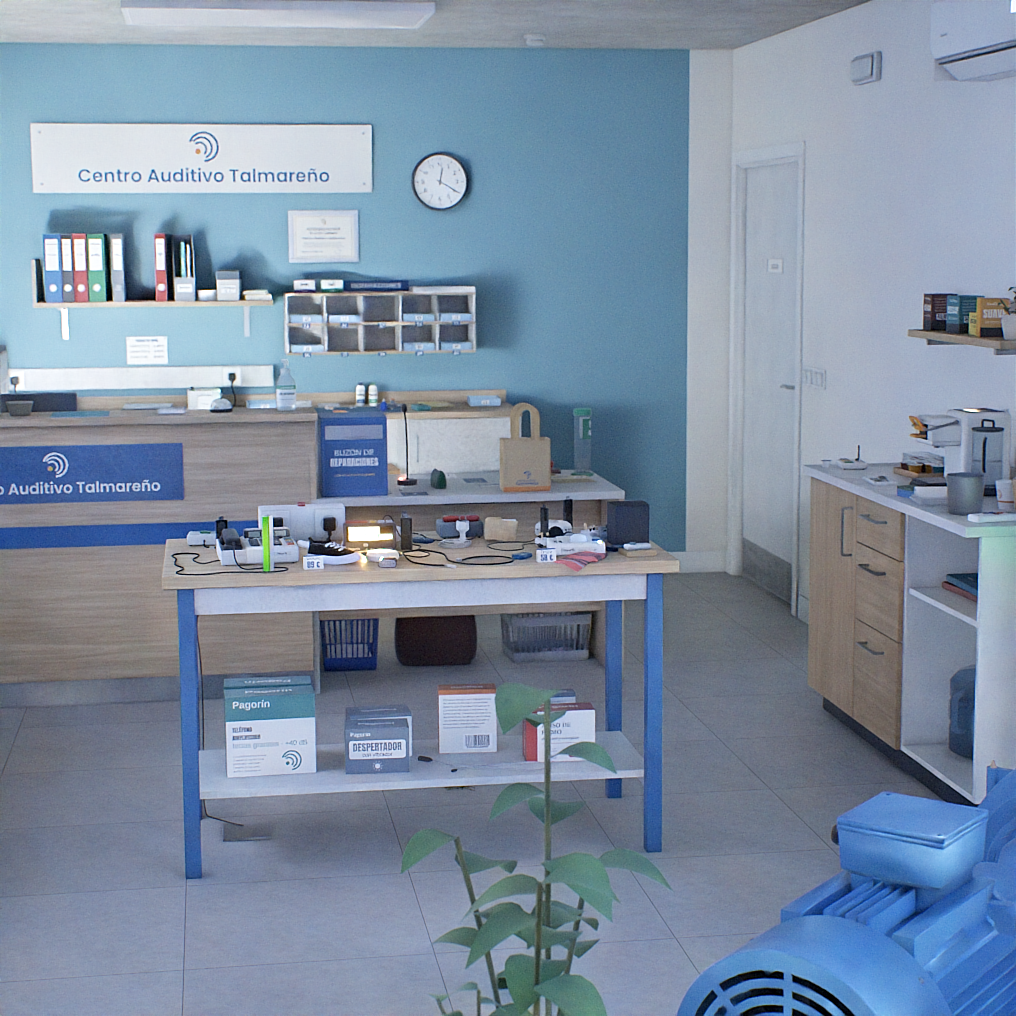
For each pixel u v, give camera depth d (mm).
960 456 6121
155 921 4898
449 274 9456
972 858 3424
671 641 8196
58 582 7057
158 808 5859
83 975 4547
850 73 7673
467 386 9547
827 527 6732
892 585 6106
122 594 7099
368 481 7245
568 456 9675
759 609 8879
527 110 9405
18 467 6974
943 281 6892
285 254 9320
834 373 8112
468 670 7676
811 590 6932
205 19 7719
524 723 5545
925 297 6741
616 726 5898
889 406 7469
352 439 7192
